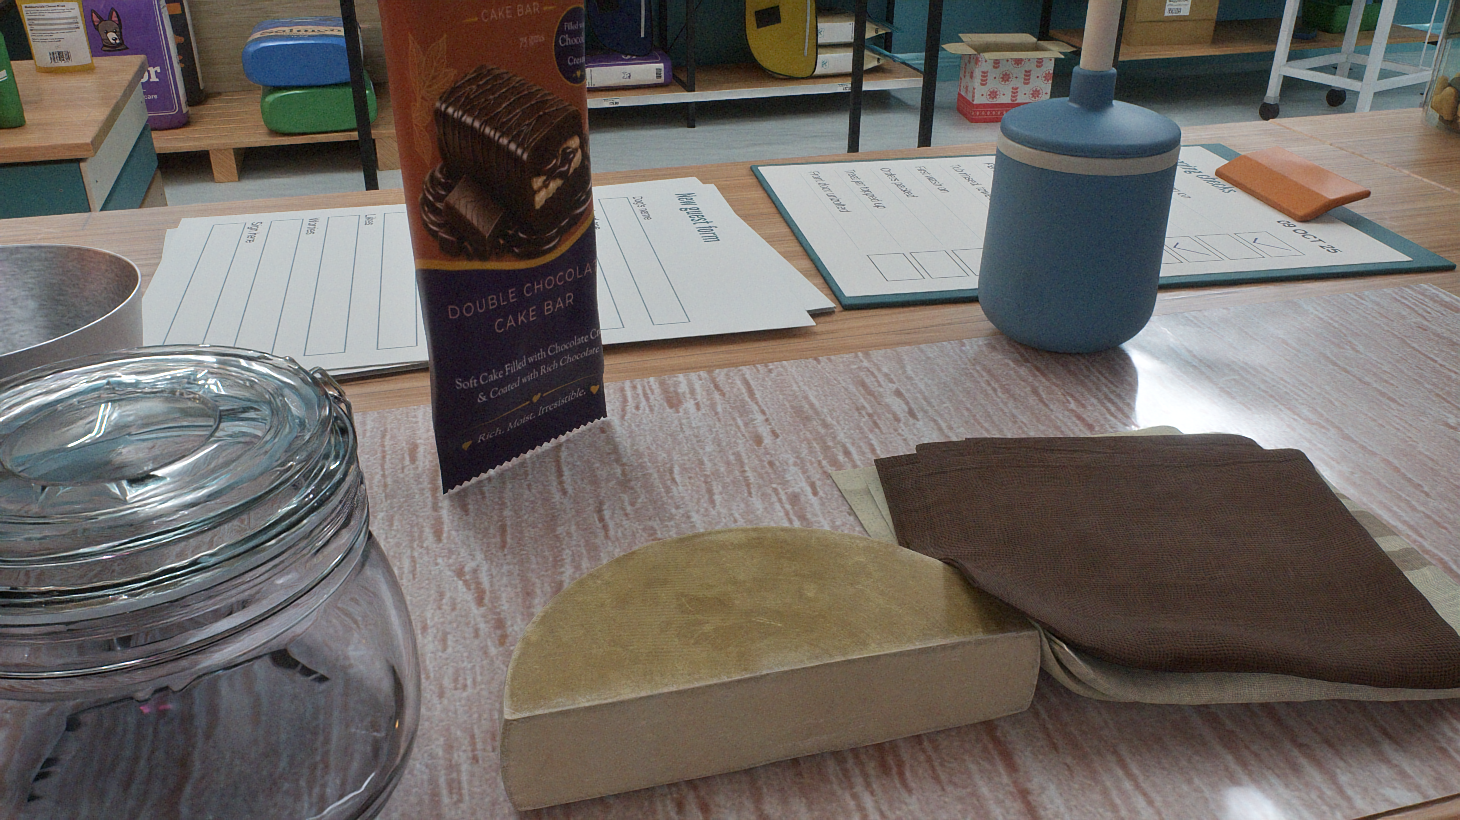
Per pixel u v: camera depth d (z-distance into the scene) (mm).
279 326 532
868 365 509
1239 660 307
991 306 514
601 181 736
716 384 492
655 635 303
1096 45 472
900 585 325
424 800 294
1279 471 404
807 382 494
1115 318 493
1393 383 496
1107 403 479
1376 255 618
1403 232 661
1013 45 4561
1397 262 612
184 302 555
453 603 363
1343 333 539
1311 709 323
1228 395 486
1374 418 469
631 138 4277
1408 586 342
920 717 310
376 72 4426
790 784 299
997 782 300
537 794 287
